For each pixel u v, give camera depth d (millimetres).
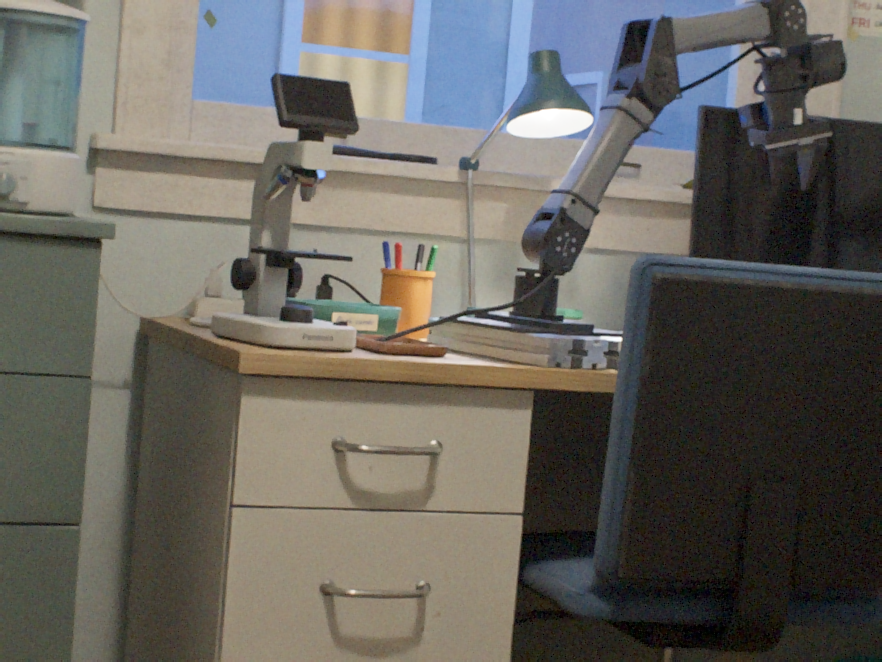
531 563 2679
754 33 2724
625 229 3156
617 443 2443
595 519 3195
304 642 2397
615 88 2675
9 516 2408
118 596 2923
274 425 2361
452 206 3047
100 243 2421
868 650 3404
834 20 3263
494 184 3031
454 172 3005
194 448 2547
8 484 2404
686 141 4388
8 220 2367
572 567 2613
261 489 2362
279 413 2362
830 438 2498
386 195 3007
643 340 2424
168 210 2889
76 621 2904
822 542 2520
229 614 2360
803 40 2754
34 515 2419
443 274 3066
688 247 3199
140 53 2856
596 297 3163
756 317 2437
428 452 2389
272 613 2380
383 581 2428
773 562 2482
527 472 3145
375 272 3026
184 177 2893
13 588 2417
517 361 2516
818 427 2490
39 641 2434
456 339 2641
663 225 3180
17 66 2395
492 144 3185
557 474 3164
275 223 2512
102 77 2852
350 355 2390
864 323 2484
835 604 2596
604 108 2662
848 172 3135
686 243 3197
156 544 2726
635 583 2483
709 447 2448
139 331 2874
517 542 2488
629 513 2432
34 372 2405
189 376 2599
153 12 2858
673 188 3143
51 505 2425
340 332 2417
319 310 2642
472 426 2453
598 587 2517
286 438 2368
